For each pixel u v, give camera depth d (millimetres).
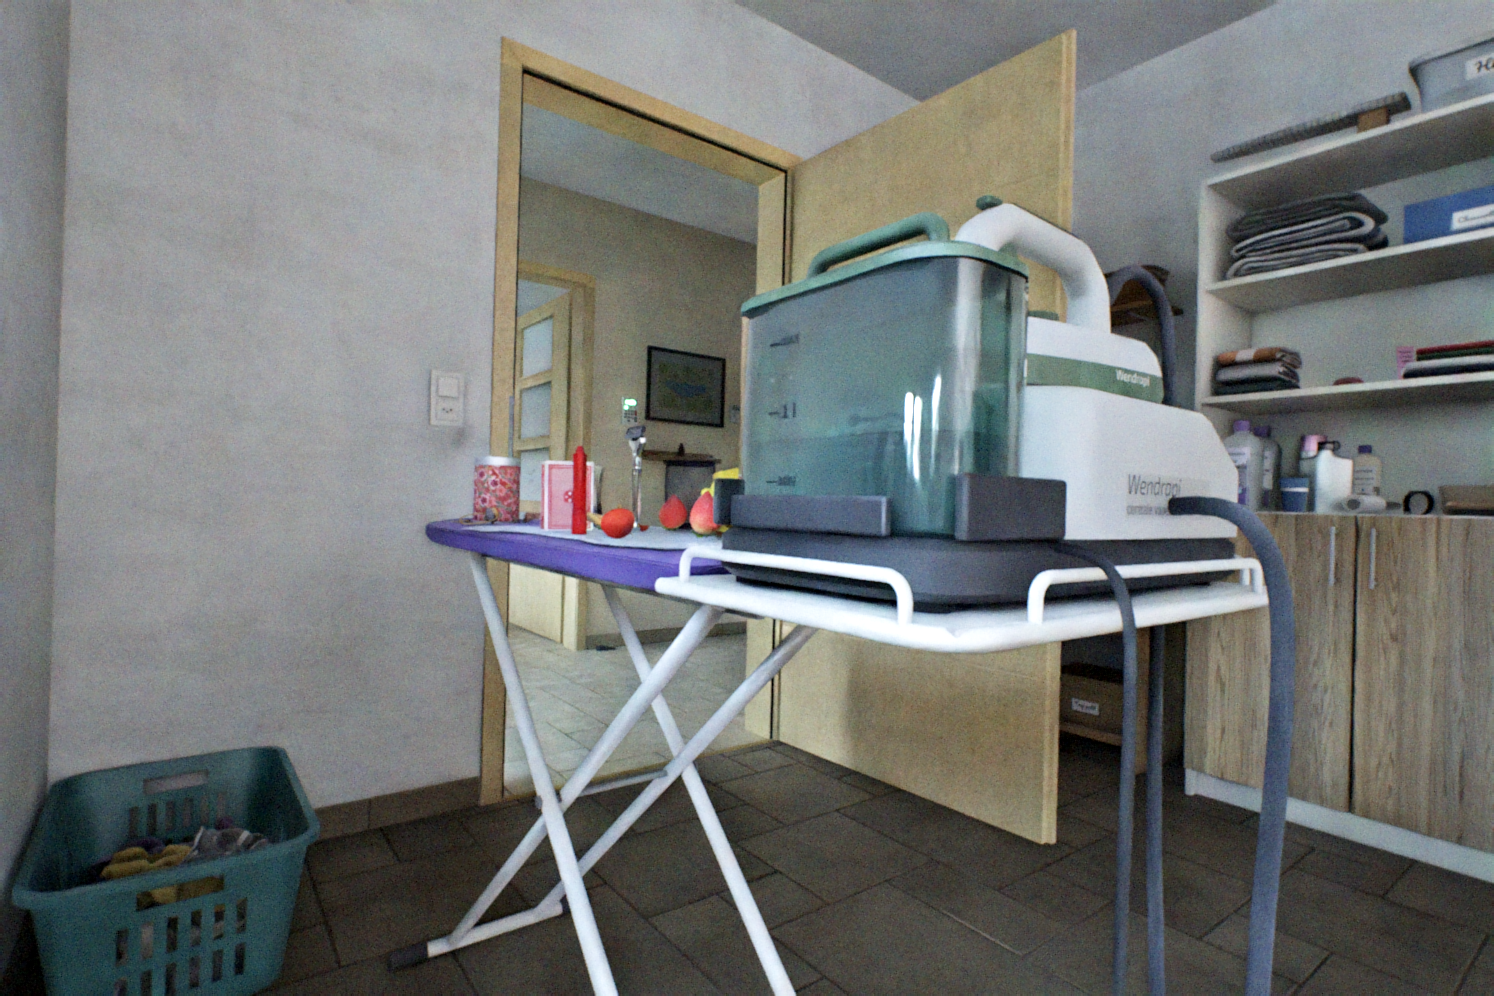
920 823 1979
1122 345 597
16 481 1144
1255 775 2076
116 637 1558
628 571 637
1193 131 2630
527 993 1257
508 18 2040
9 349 1075
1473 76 1794
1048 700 1855
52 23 1320
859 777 2303
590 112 2273
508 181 2033
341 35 1795
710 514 823
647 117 2313
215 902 1180
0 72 980
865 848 1825
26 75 1130
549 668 3667
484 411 2016
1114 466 465
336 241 1795
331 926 1436
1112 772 2407
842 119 2814
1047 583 377
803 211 2572
